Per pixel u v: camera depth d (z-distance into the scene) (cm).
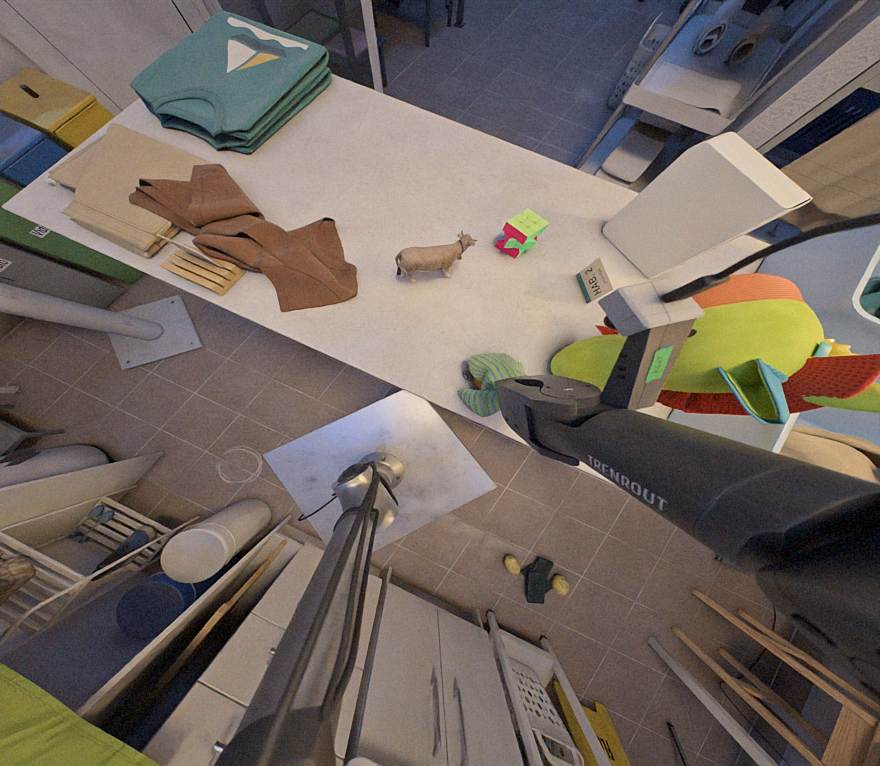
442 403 35.5
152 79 39.2
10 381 112.5
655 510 10.0
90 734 37.6
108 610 80.5
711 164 26.3
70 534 92.2
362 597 12.6
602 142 121.1
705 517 7.9
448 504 40.7
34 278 94.8
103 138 38.5
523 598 102.3
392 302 37.8
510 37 152.0
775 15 78.8
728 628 102.0
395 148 42.4
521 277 39.0
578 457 14.2
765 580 6.5
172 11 101.3
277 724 5.4
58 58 88.5
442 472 41.5
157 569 97.1
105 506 94.6
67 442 108.7
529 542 105.8
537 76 147.4
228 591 90.3
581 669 98.6
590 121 142.8
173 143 41.7
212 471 107.9
